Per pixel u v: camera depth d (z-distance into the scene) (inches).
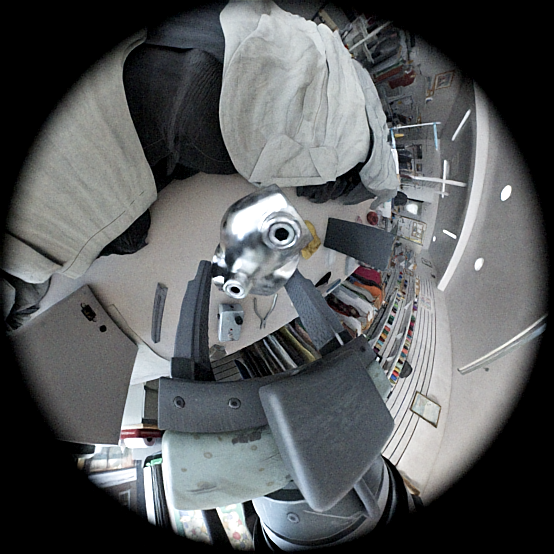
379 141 3.18
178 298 8.44
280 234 3.46
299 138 4.35
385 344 38.42
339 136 3.90
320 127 3.56
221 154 4.66
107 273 3.30
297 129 3.75
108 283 3.46
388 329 38.18
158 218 5.42
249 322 14.05
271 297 14.38
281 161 5.74
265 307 14.49
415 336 31.02
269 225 2.99
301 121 3.20
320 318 3.20
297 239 3.19
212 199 7.37
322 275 18.58
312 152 5.30
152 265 6.23
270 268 4.37
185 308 2.34
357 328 39.02
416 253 103.91
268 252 3.89
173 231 6.58
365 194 8.81
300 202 11.59
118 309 4.38
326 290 16.71
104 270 3.04
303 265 15.28
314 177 7.38
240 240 3.65
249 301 12.89
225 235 3.73
